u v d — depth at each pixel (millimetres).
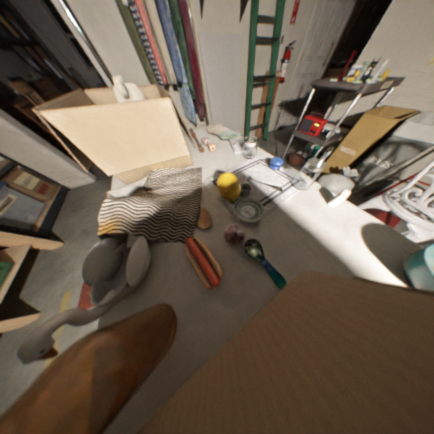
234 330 178
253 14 1132
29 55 2522
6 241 773
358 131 960
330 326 71
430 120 874
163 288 213
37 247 907
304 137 1154
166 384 149
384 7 1814
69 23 798
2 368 603
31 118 1377
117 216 206
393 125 811
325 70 2141
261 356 78
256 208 308
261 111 1999
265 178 402
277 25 1274
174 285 216
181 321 185
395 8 822
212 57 1253
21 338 669
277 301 117
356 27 1819
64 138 268
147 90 470
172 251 255
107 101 443
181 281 220
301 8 1355
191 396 81
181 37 837
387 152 882
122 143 296
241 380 72
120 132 282
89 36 867
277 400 56
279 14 1218
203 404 73
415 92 892
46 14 2641
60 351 636
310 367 60
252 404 60
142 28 741
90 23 837
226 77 1427
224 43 1231
